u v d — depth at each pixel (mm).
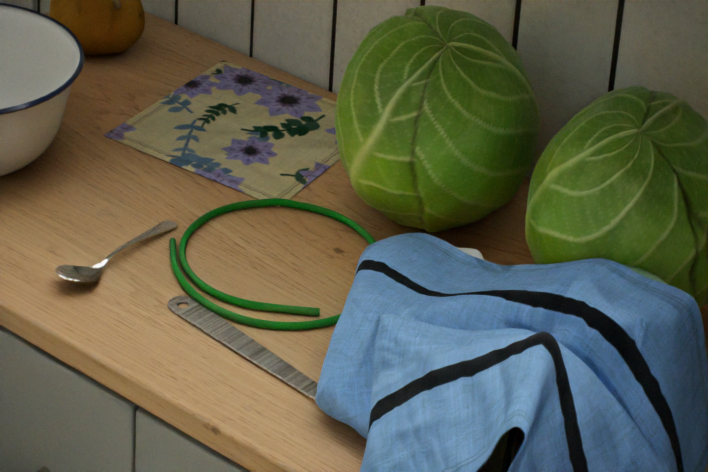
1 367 1317
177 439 1220
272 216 1425
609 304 1158
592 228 1258
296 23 1639
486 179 1355
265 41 1668
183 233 1391
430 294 1240
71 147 1493
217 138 1526
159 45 1675
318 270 1362
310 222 1422
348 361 1191
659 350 1150
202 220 1402
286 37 1651
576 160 1282
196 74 1630
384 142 1355
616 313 1150
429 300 1224
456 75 1354
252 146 1519
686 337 1166
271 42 1664
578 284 1180
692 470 1195
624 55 1439
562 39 1470
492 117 1353
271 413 1203
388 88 1356
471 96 1350
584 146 1284
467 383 1092
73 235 1374
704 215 1256
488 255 1403
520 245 1421
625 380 1149
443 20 1386
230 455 1186
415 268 1272
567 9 1459
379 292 1237
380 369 1141
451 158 1342
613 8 1433
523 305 1188
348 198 1461
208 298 1316
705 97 1406
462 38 1375
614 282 1184
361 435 1191
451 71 1355
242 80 1626
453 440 1081
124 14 1625
